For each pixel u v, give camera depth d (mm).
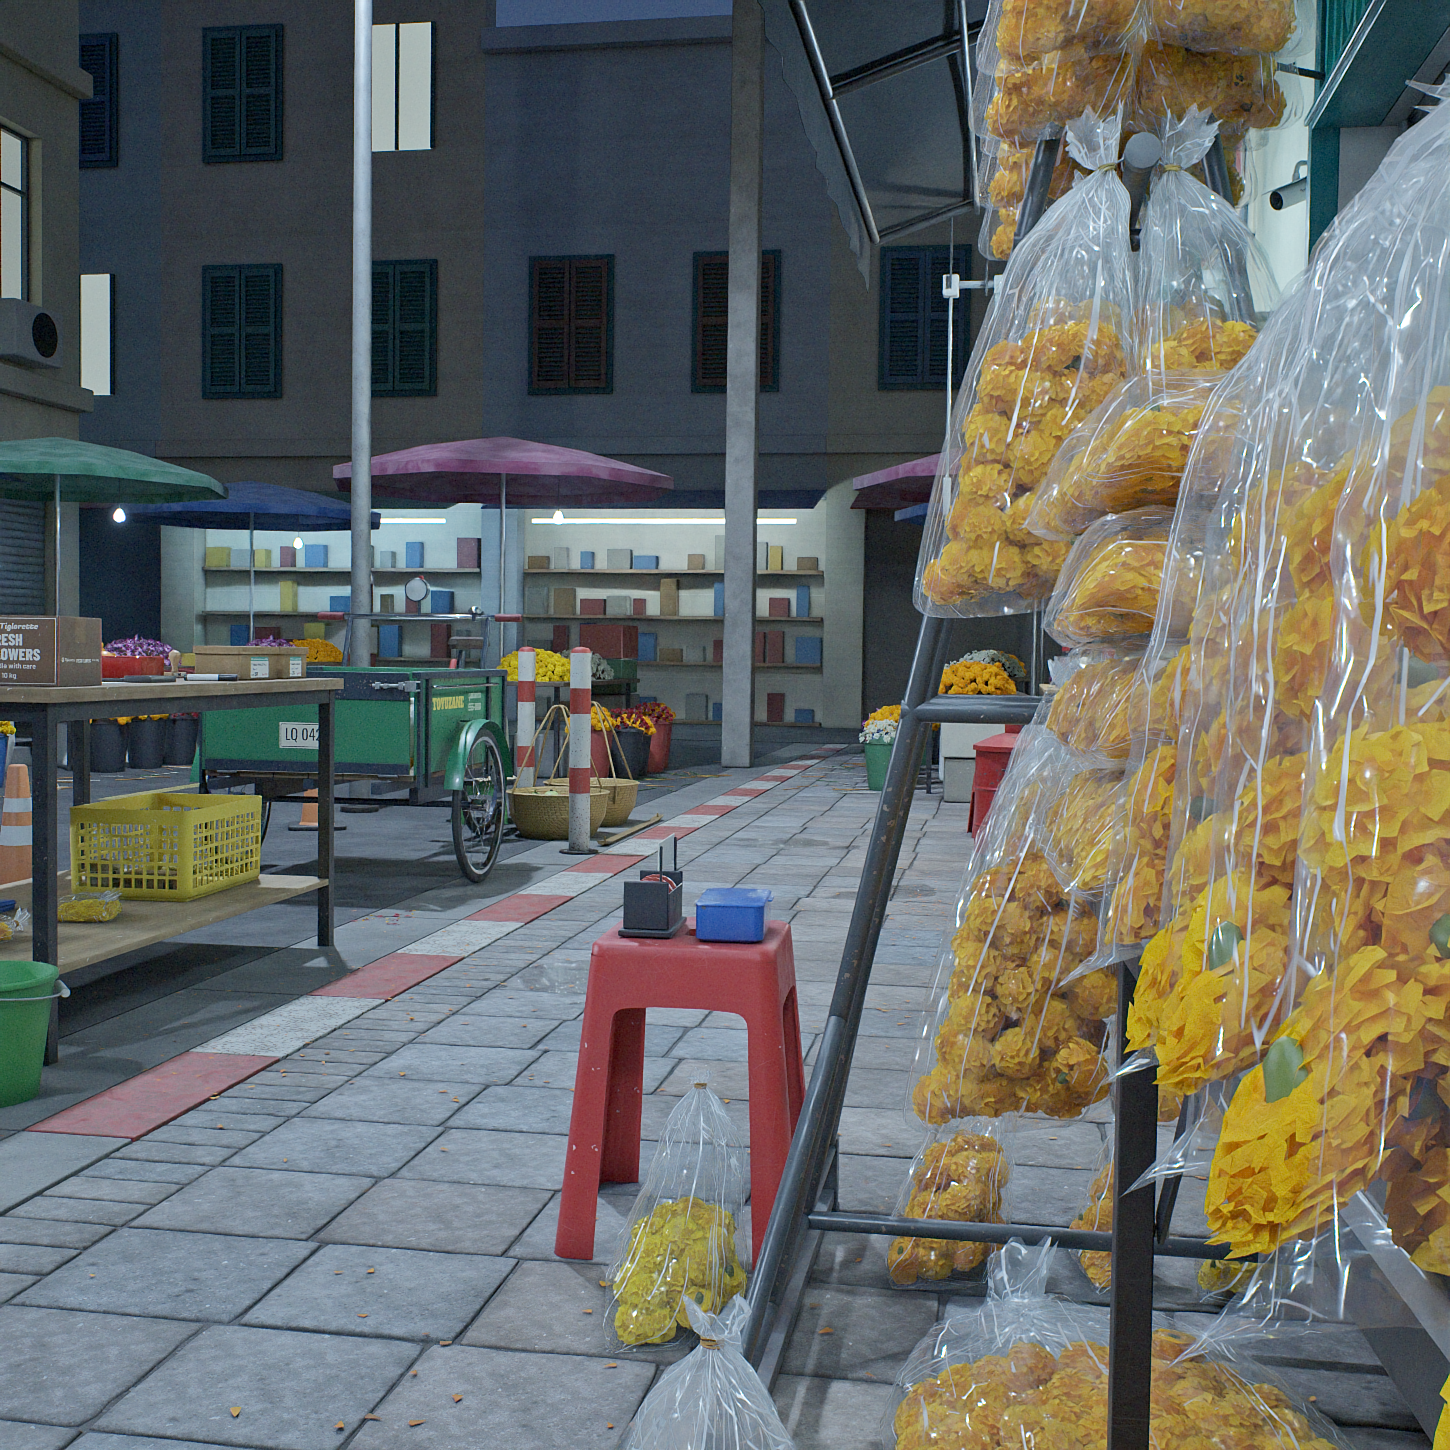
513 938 5003
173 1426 1854
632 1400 1932
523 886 6083
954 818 8884
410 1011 3991
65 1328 2115
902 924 5371
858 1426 1875
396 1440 1826
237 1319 2162
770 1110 2352
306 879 4778
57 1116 3043
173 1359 2028
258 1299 2223
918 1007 4112
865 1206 2624
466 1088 3289
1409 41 3888
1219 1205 410
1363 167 4524
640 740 11136
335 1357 2041
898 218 6229
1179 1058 536
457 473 12497
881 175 5631
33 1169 2737
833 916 5513
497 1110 3137
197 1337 2093
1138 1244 1111
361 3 8553
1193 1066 529
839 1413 1907
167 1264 2335
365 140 8586
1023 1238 2186
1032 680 11273
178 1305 2191
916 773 2192
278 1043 3626
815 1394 1955
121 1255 2368
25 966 3284
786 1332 2029
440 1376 1990
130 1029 3740
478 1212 2568
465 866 5988
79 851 4406
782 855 7161
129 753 11540
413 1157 2855
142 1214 2554
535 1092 3268
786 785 10933
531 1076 3389
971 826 8204
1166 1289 2299
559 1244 2388
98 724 11070
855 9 4227
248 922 5208
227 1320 2151
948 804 9720
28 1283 2261
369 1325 2133
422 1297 2229
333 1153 2856
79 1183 2679
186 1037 3672
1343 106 4351
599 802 7644
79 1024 3783
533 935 5062
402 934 5029
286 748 5811
